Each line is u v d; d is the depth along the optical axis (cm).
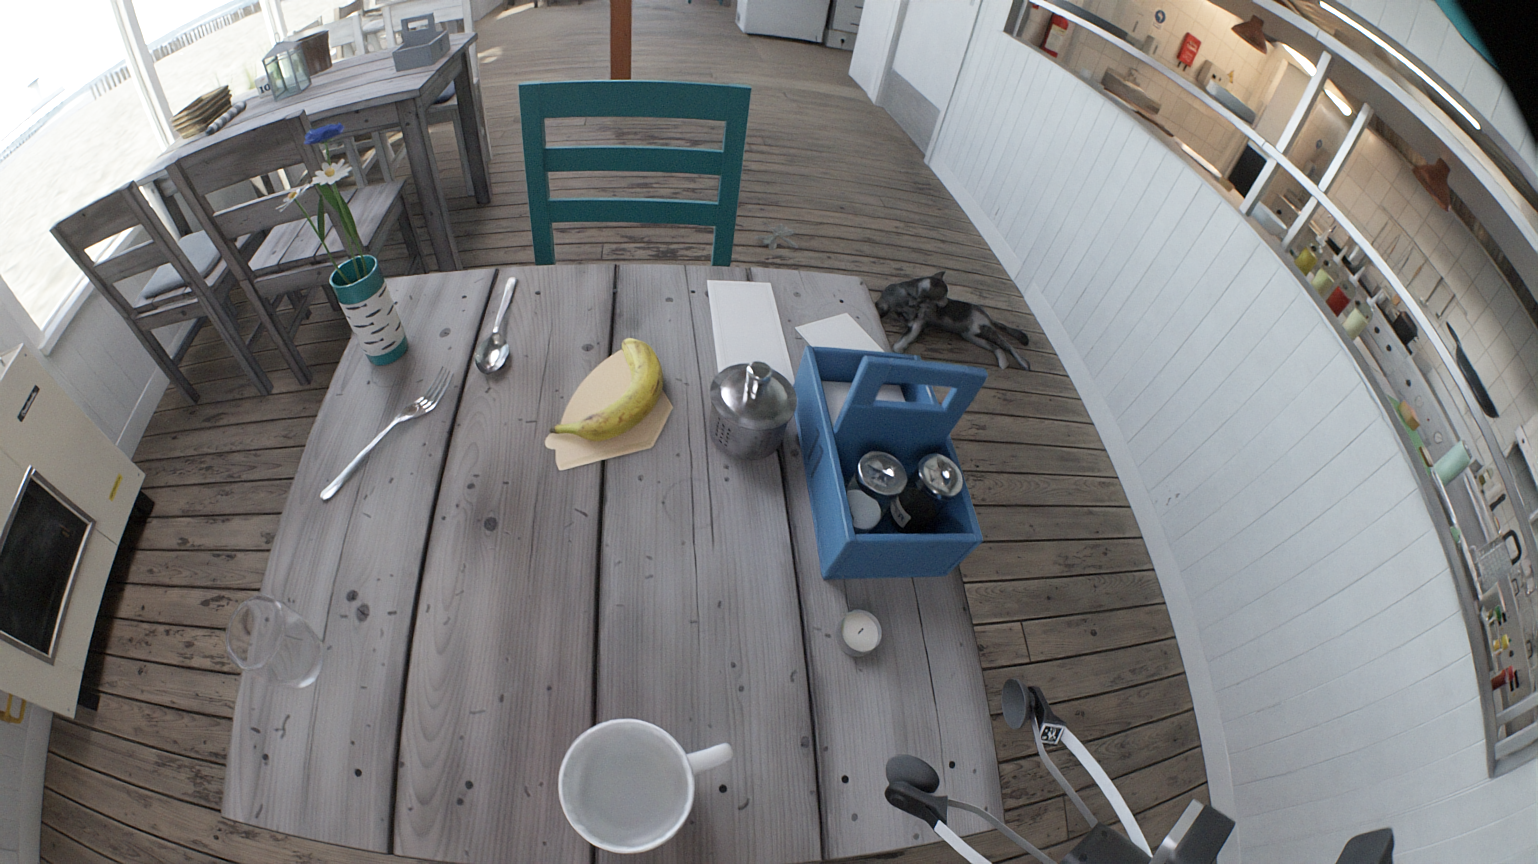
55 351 97.2
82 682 101.8
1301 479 81.4
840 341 63.7
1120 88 242.7
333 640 43.6
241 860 89.7
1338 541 69.6
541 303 65.0
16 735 77.4
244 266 113.3
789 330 64.4
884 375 40.4
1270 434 91.0
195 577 122.0
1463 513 84.7
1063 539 142.1
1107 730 114.4
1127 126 117.3
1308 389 76.0
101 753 93.7
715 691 43.8
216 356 163.9
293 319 144.6
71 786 86.5
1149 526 140.9
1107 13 206.4
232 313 165.5
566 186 217.2
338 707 40.8
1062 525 144.2
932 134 252.1
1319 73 38.2
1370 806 46.6
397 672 42.8
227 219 97.8
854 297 68.7
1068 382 175.9
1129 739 112.9
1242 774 92.7
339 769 38.3
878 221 216.9
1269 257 79.7
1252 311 90.5
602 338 62.1
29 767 79.4
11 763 72.6
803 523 51.5
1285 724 81.2
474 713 41.7
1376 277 150.1
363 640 43.8
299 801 36.6
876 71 296.4
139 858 83.1
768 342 62.8
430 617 45.3
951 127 227.8
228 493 135.5
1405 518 48.4
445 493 51.3
